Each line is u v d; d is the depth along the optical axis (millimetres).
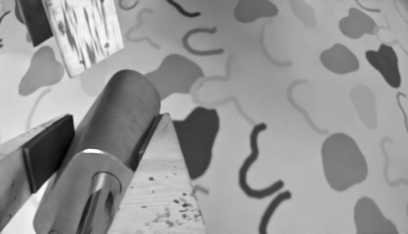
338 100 242
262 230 189
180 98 235
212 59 255
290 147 219
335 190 204
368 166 214
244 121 228
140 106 90
